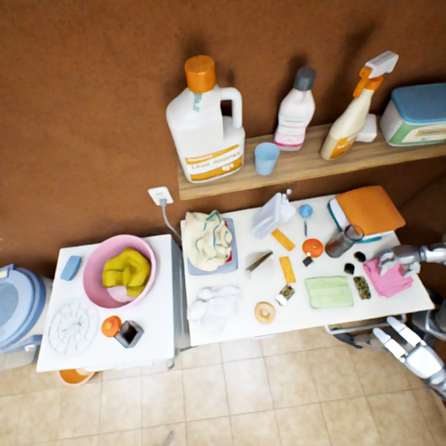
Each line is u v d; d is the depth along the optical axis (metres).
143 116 0.635
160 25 0.458
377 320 1.669
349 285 0.974
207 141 0.551
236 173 0.698
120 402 1.613
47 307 1.253
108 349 0.994
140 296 0.950
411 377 1.510
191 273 1.045
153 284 1.097
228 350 1.683
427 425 1.405
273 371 1.600
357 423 1.439
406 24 0.519
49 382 1.712
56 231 1.138
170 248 1.170
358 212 0.980
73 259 1.153
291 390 1.544
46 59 0.483
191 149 0.563
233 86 0.593
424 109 0.601
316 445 1.415
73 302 1.099
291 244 1.062
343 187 1.141
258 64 0.552
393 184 1.185
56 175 0.792
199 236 1.067
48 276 1.728
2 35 0.438
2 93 0.531
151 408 1.580
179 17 0.451
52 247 1.293
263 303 0.955
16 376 1.752
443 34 0.549
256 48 0.520
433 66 0.621
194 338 0.947
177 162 0.741
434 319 0.967
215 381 1.610
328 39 0.524
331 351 1.616
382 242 1.038
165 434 1.512
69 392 1.671
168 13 0.443
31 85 0.524
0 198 0.859
